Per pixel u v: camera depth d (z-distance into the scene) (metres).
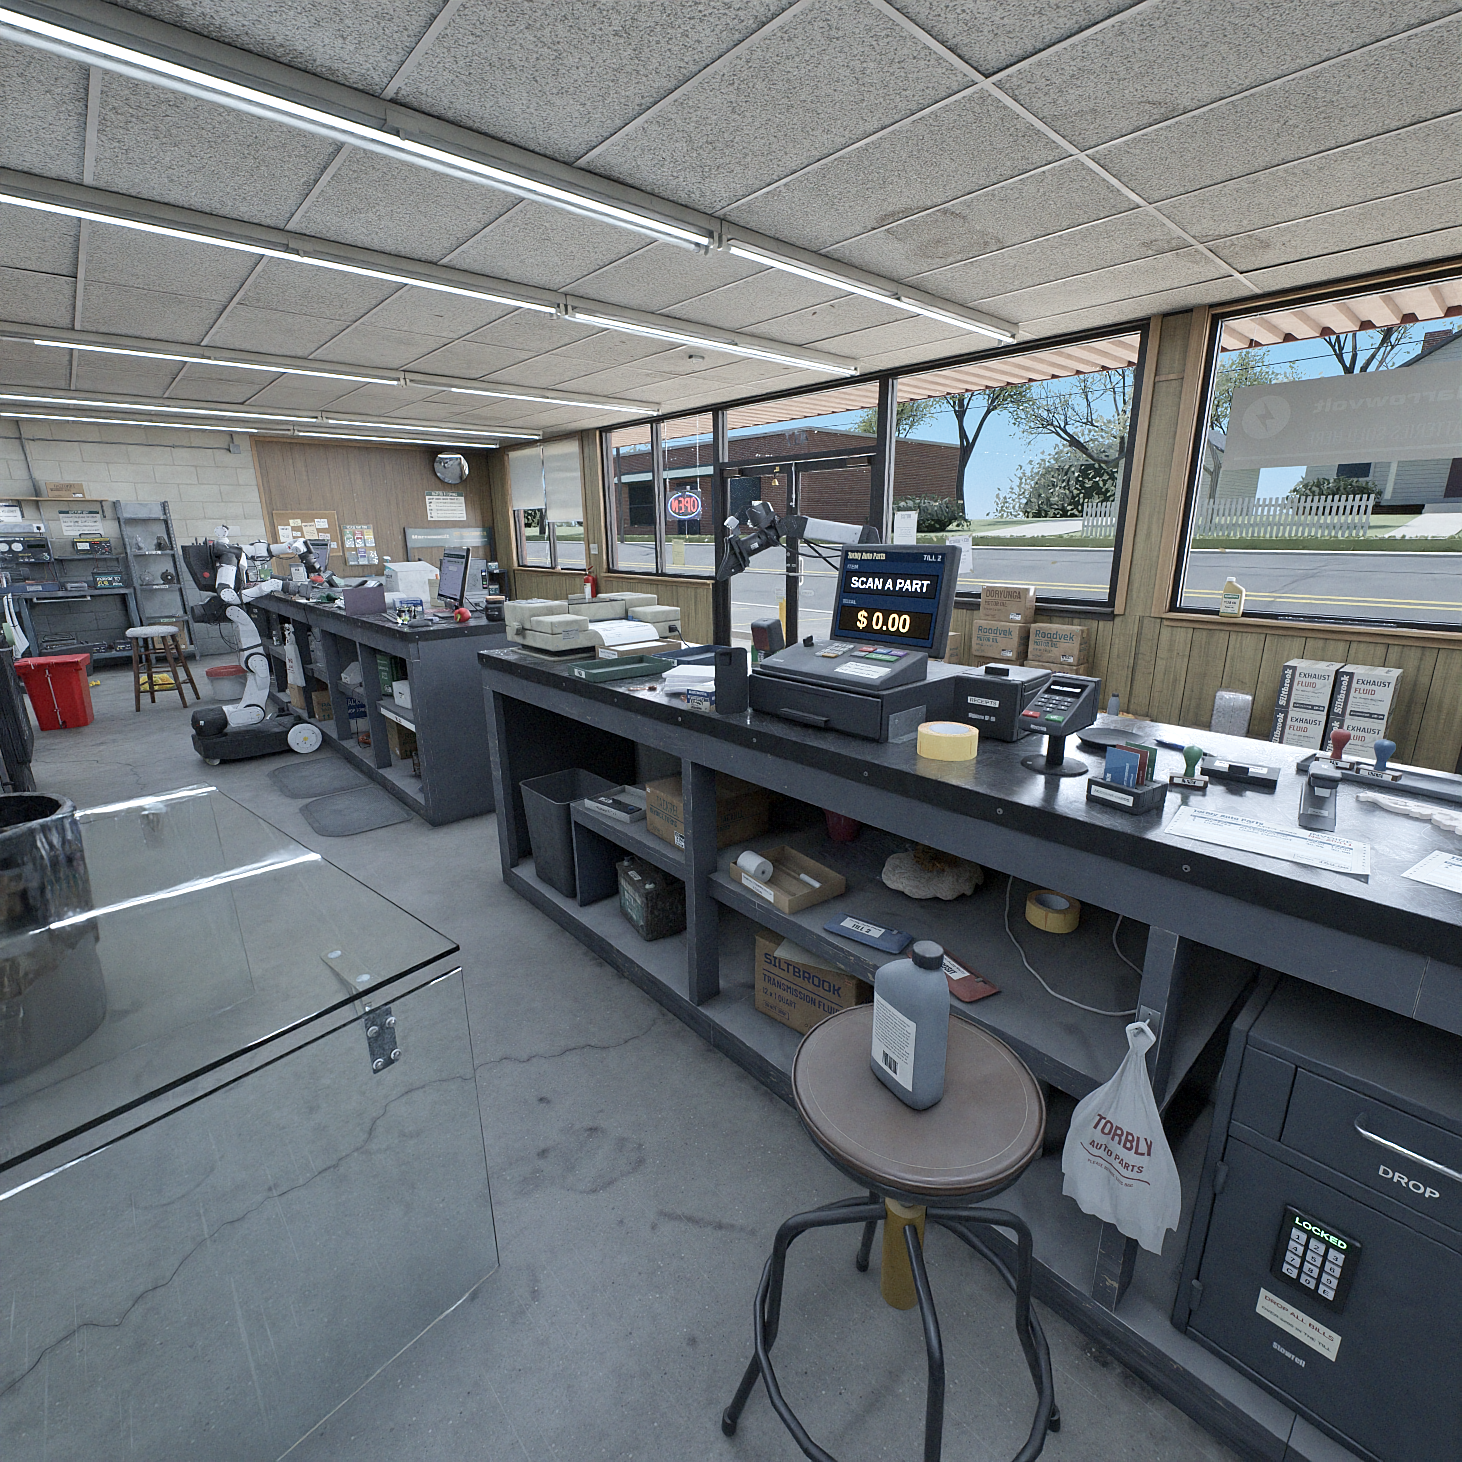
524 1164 1.712
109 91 1.974
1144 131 2.231
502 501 10.762
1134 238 3.082
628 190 2.555
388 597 4.434
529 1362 1.303
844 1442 1.184
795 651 1.837
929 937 1.725
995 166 2.445
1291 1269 1.088
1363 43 1.832
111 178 2.454
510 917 2.807
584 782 2.986
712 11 1.698
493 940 2.651
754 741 1.701
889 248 3.157
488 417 7.740
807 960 1.910
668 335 4.181
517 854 3.014
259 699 4.871
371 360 5.111
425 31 1.753
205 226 2.728
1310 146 2.333
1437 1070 1.004
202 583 4.494
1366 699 3.575
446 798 3.685
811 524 2.008
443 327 4.308
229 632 9.107
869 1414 1.221
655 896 2.429
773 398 6.559
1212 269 3.473
